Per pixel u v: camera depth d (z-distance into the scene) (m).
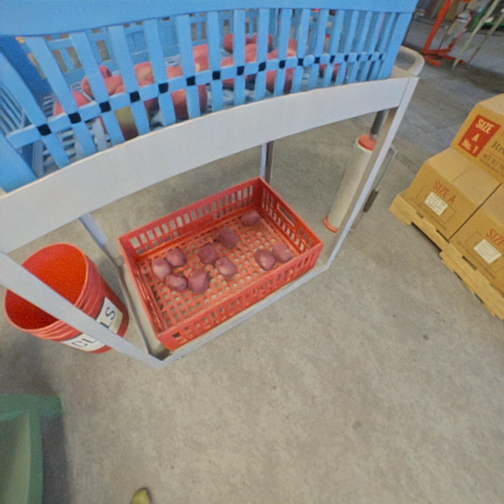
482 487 0.648
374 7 0.266
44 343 0.873
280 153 1.612
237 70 0.250
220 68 0.239
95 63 0.172
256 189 1.059
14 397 0.582
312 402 0.812
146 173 0.256
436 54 3.506
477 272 0.998
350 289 1.071
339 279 1.098
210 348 0.916
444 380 0.833
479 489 0.645
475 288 1.031
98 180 0.227
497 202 0.908
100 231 0.794
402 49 0.422
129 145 0.222
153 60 0.197
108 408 0.764
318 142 1.710
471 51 4.602
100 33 0.397
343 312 1.010
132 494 0.620
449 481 0.650
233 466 0.686
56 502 0.605
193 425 0.758
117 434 0.717
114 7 0.152
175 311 0.853
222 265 0.902
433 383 0.830
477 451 0.694
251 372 0.871
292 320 0.988
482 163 1.034
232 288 0.911
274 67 0.270
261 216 1.110
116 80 0.318
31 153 0.279
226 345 0.925
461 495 0.635
